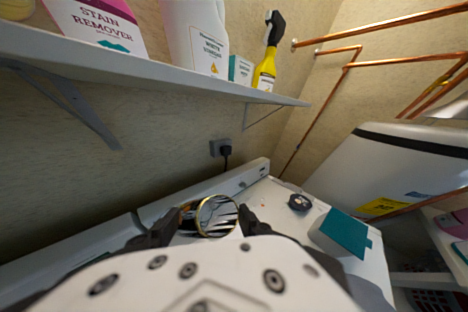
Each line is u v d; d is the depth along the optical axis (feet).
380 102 2.017
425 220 1.877
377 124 1.444
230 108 1.597
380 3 1.626
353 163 1.648
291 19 1.403
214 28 0.676
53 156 0.802
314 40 1.503
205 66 0.761
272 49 1.215
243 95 0.624
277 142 3.736
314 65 2.379
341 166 1.811
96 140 0.897
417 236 2.489
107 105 0.827
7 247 0.923
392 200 1.505
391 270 2.465
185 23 0.603
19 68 0.308
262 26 1.223
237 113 1.745
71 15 0.457
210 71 0.798
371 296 0.956
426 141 1.101
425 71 1.626
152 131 1.121
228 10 0.960
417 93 1.742
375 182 1.497
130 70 0.309
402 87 1.805
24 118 0.650
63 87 0.666
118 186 1.217
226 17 0.979
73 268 0.739
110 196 1.223
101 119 0.849
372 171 1.481
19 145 0.689
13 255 0.978
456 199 1.934
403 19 1.062
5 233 0.869
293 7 1.328
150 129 1.099
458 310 1.520
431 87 1.409
